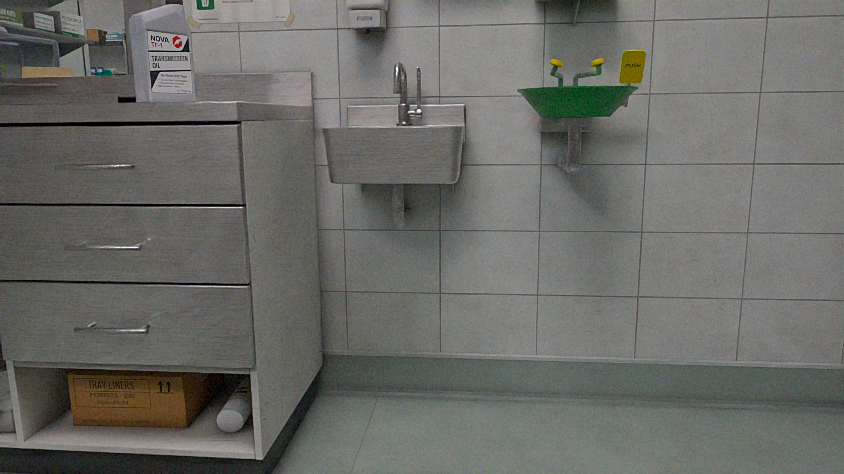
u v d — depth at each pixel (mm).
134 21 1427
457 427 1779
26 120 1319
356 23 1698
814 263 1791
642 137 1775
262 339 1426
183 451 1452
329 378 2011
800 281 1804
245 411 1540
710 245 1811
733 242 1803
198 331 1369
